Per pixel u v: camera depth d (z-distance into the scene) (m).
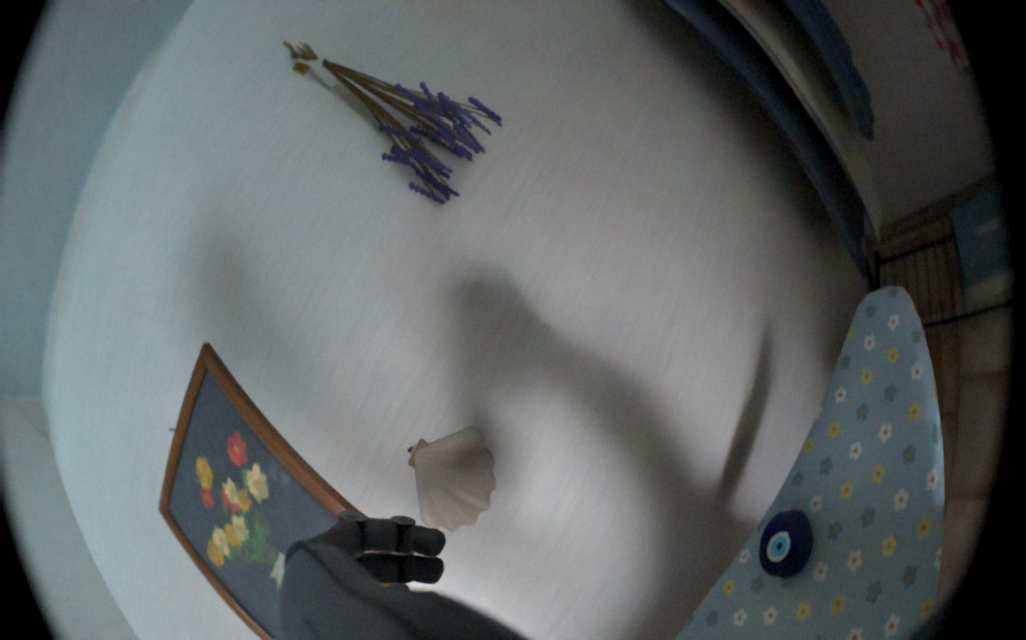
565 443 0.410
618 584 0.390
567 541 0.392
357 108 0.434
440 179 0.435
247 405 0.341
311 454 0.364
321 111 0.427
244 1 0.441
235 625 0.288
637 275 0.455
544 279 0.435
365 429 0.379
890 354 0.163
